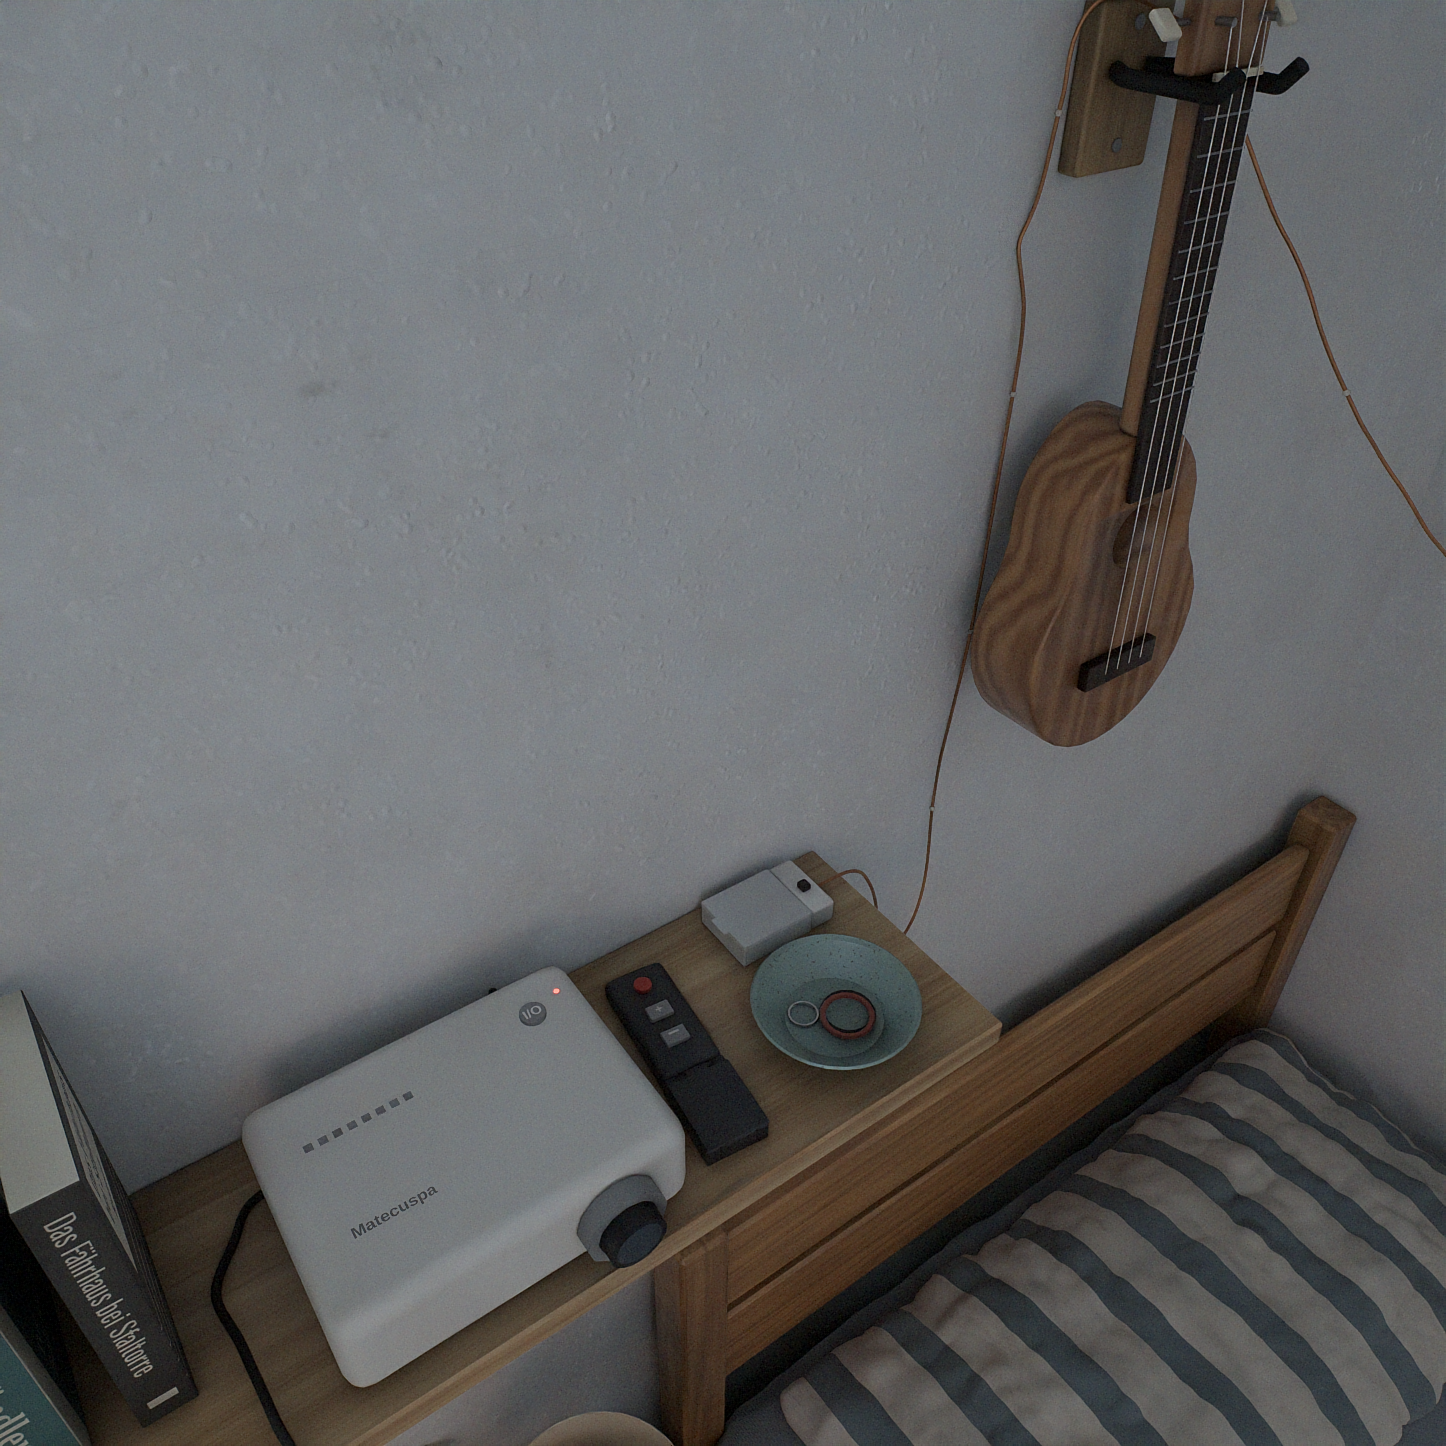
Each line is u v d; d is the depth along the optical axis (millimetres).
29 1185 487
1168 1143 1381
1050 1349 1171
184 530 519
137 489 499
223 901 628
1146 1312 1195
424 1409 608
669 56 538
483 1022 704
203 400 496
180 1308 638
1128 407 739
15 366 451
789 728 831
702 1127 708
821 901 849
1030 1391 1150
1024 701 817
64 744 536
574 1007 713
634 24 522
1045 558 786
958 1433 1134
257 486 528
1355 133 865
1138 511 763
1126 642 846
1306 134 833
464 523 598
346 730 619
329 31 456
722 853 858
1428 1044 1474
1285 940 1524
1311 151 846
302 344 508
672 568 694
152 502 505
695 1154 712
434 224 515
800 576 760
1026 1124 1345
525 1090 667
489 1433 1092
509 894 751
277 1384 608
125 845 579
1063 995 1268
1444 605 1272
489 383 568
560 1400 1142
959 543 837
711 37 545
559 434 604
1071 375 816
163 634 537
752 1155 712
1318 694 1354
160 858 593
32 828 547
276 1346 623
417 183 503
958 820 1028
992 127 667
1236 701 1236
